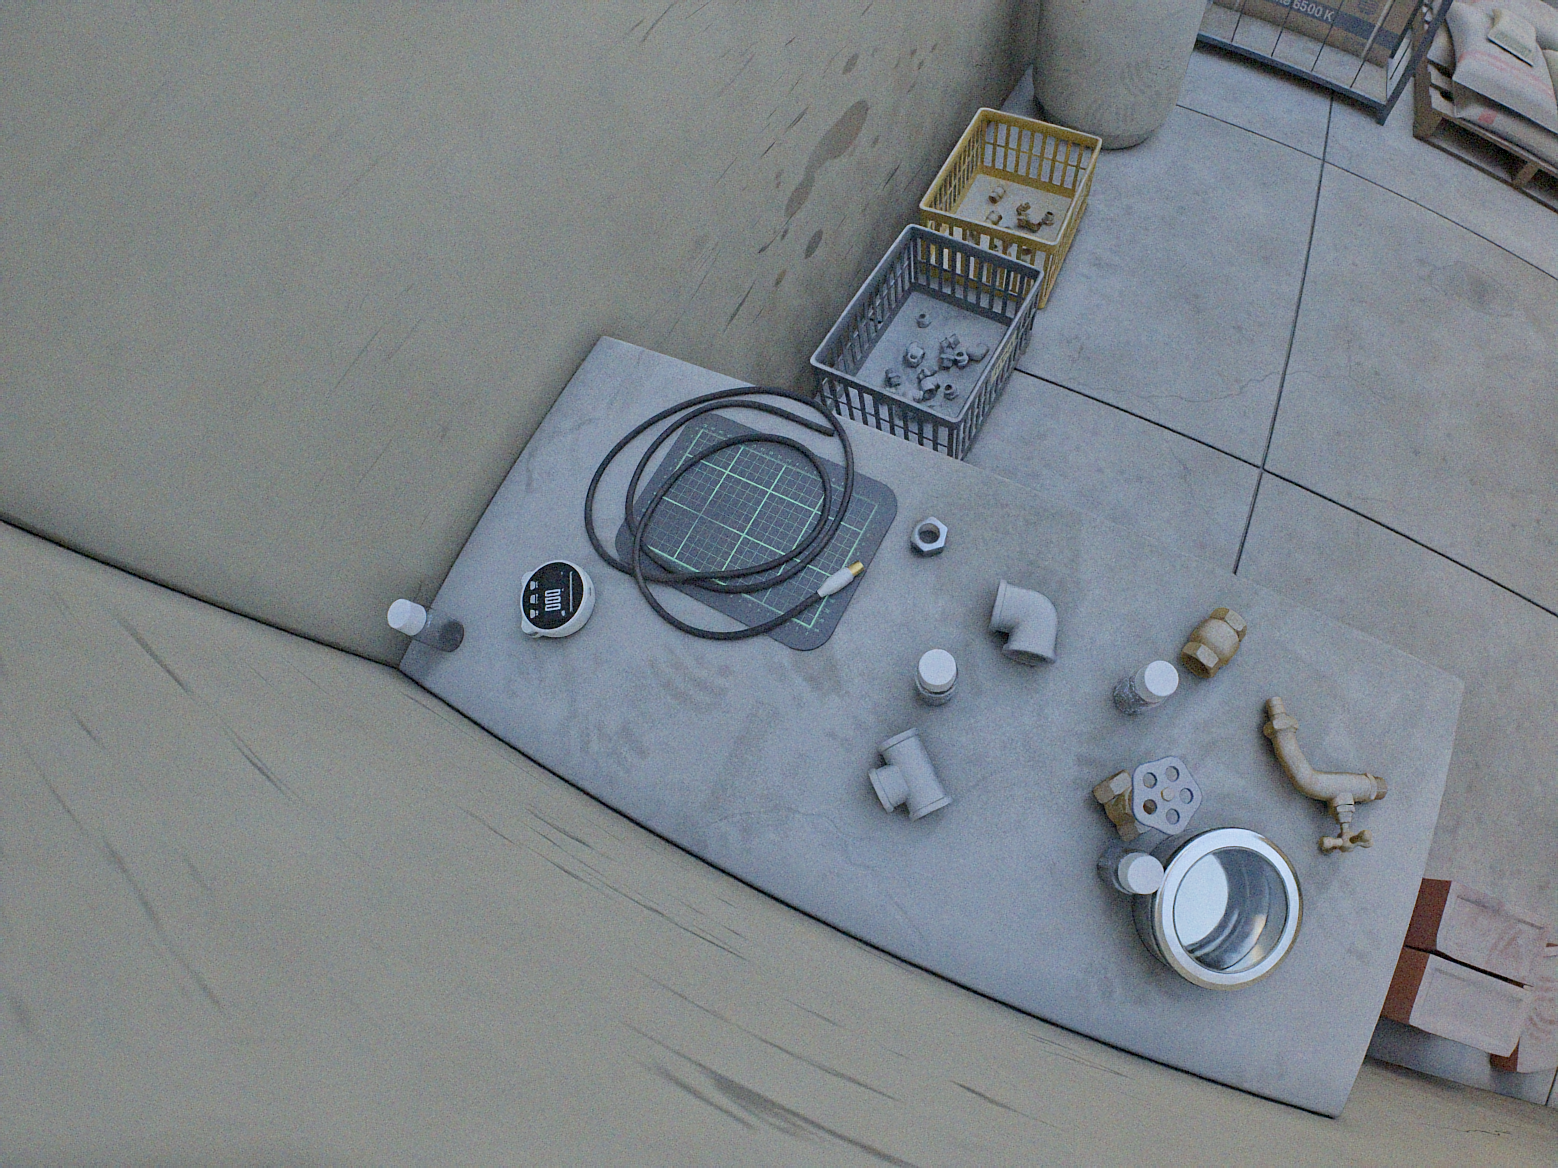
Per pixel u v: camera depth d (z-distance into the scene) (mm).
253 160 299
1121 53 1304
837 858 543
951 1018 418
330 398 436
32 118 166
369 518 517
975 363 1404
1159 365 1399
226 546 390
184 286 293
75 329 238
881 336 1430
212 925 131
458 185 459
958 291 1471
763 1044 262
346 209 379
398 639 598
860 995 389
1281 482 1309
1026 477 1325
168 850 143
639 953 295
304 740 295
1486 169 1617
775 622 594
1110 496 1308
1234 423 1352
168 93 229
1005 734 570
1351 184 1588
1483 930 835
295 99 303
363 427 477
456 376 551
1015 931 521
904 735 537
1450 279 1483
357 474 488
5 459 220
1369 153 1635
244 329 346
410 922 204
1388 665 574
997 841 544
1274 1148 349
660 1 542
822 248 1127
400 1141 109
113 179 223
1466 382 1381
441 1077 138
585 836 442
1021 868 537
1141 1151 290
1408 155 1640
